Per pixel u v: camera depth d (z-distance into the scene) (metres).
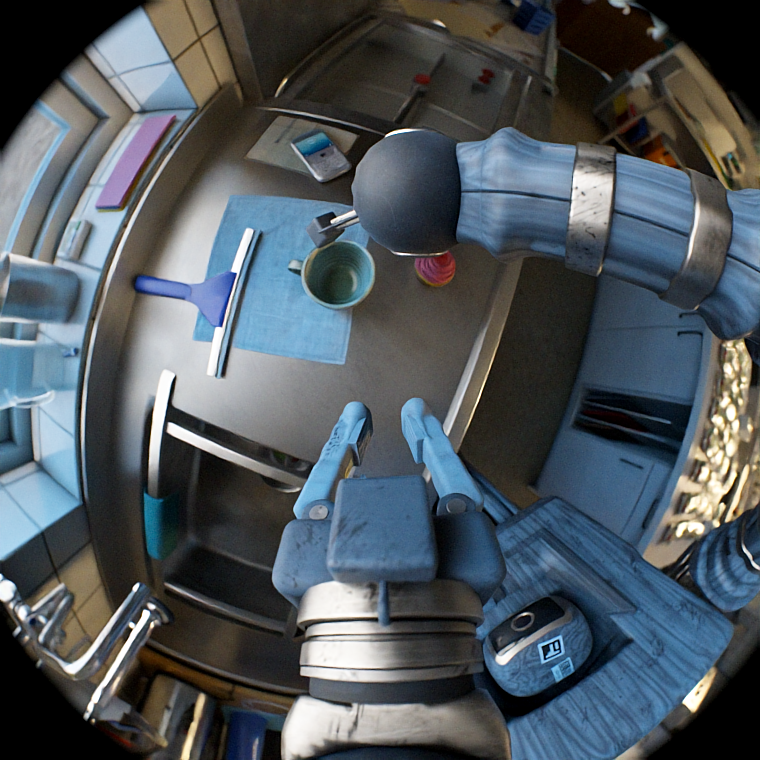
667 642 0.077
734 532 0.085
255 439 0.399
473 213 0.094
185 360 0.365
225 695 0.402
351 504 0.080
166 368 0.360
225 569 0.583
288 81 0.331
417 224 0.107
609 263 0.072
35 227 0.145
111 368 0.322
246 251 0.352
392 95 0.463
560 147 0.061
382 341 0.415
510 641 0.154
